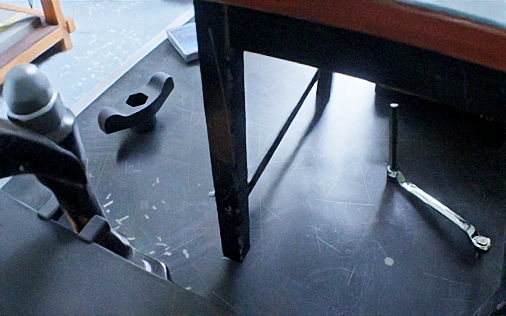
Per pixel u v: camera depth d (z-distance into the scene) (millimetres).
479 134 555
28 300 257
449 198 480
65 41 1750
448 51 185
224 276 415
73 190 289
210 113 290
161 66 667
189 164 520
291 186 495
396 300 394
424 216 463
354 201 479
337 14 197
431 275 411
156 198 483
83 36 1874
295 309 391
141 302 266
